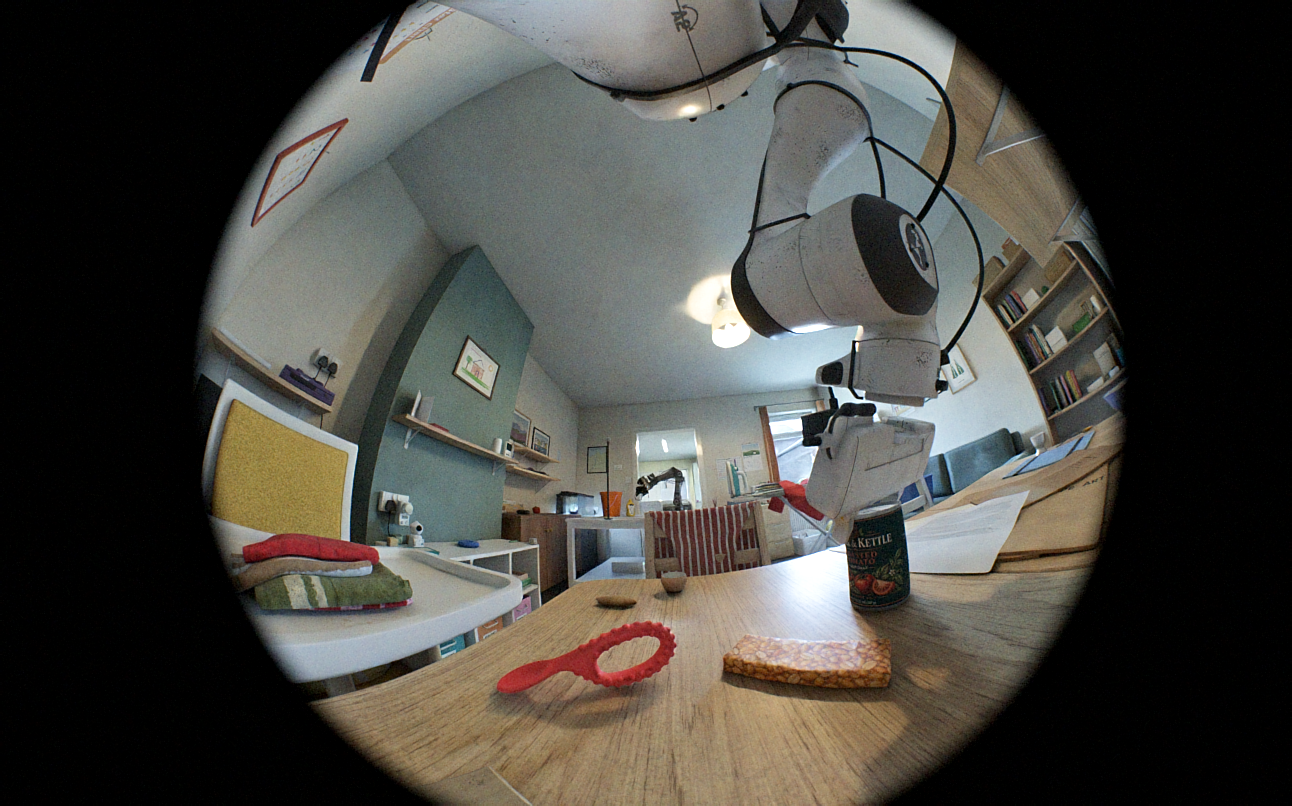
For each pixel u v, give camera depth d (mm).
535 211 1202
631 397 3817
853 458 140
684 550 629
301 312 329
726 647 144
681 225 1421
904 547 136
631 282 1857
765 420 3591
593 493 3452
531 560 1256
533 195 1101
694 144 925
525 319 2032
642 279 1838
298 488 130
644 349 2710
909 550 201
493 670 90
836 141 130
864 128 107
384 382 810
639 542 3089
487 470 1393
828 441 147
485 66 236
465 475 1182
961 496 300
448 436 969
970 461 965
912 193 871
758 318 207
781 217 196
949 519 220
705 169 1064
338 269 483
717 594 278
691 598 275
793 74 96
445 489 1004
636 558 2132
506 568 985
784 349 2820
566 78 525
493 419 1532
